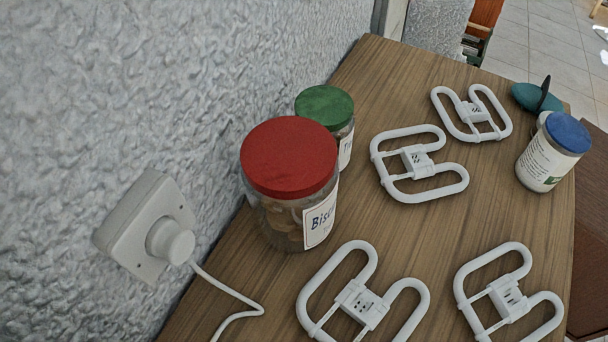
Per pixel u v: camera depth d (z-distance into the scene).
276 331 0.390
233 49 0.344
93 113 0.214
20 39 0.144
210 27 0.296
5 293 0.179
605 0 2.522
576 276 0.771
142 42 0.230
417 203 0.495
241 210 0.486
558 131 0.427
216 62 0.327
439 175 0.524
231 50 0.341
